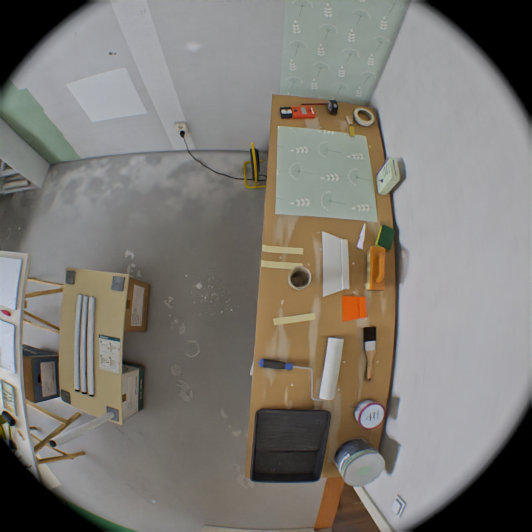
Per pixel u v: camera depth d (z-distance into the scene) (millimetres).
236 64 1210
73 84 1186
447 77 583
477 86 449
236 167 2027
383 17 755
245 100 1503
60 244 1925
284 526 1404
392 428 879
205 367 1724
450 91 592
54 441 716
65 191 2035
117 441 1584
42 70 968
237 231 1918
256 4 810
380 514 664
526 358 326
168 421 1636
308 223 1123
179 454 1577
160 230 1929
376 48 961
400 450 760
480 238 553
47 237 1943
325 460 908
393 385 972
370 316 1038
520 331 366
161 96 1447
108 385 1337
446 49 529
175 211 1958
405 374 894
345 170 1176
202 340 1763
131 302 1547
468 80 481
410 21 678
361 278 1072
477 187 554
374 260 1018
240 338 1764
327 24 884
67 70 1051
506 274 442
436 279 779
